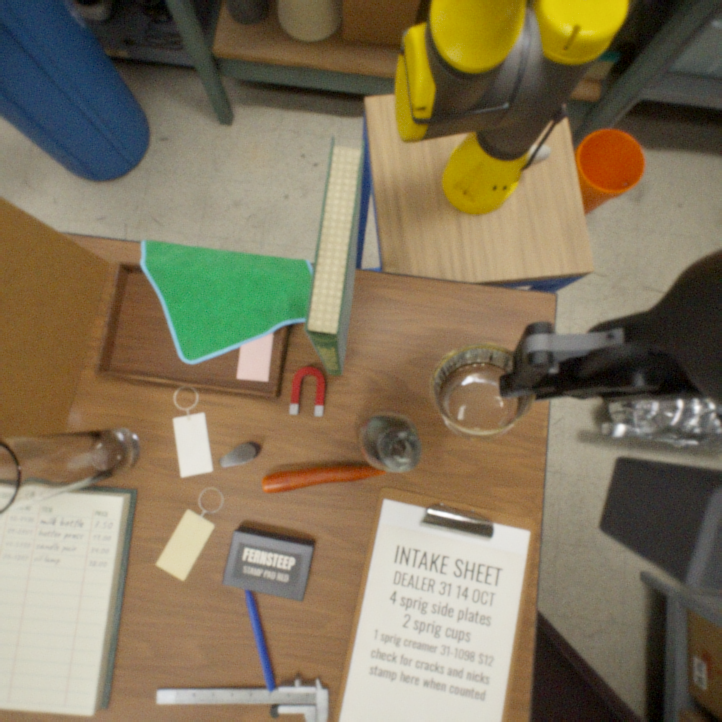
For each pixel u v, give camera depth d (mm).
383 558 344
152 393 365
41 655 322
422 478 356
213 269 355
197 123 1248
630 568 1090
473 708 329
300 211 1213
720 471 87
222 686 335
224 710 333
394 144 455
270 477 333
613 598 1080
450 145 455
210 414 363
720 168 1236
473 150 378
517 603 340
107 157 1125
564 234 443
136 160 1204
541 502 354
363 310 375
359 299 377
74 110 959
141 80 1265
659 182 1230
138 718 332
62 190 1219
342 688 332
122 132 1104
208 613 342
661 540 75
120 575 343
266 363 362
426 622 337
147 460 357
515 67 265
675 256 1201
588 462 1125
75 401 364
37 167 1228
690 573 68
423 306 376
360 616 339
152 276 358
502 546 345
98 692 323
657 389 134
